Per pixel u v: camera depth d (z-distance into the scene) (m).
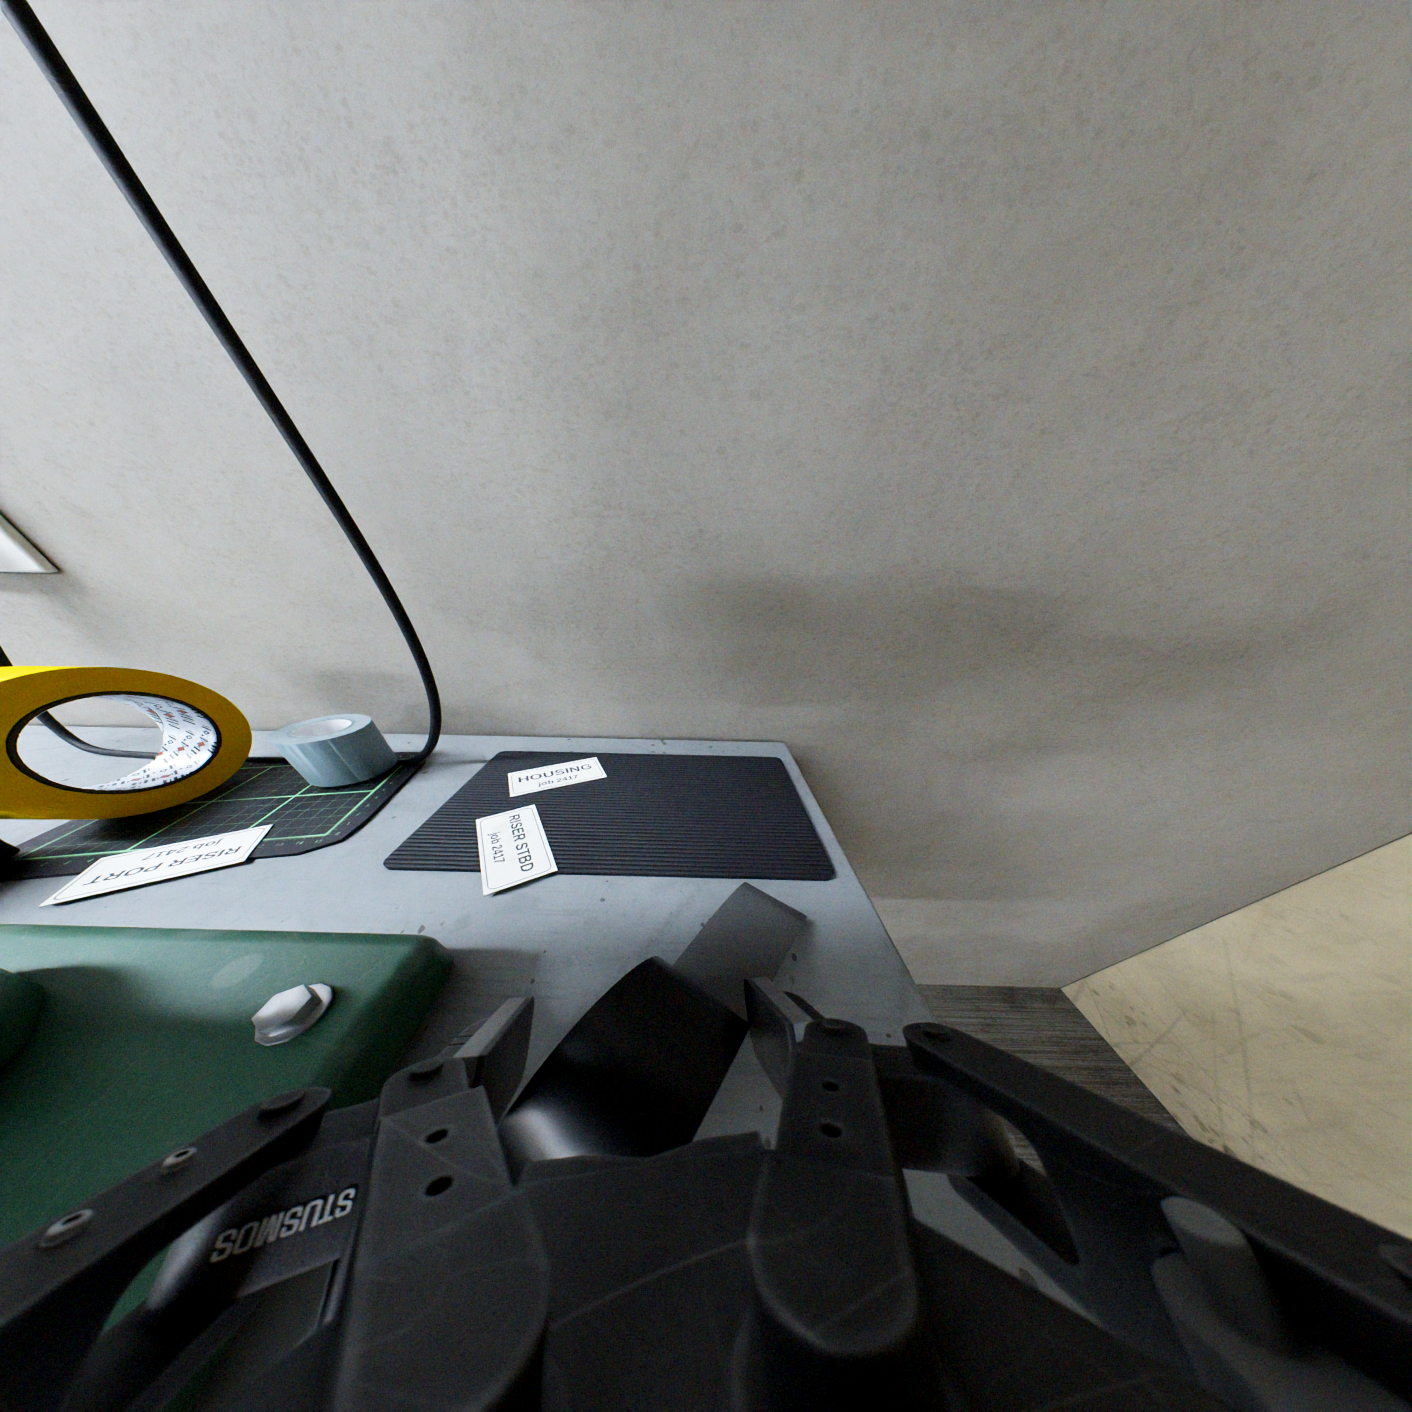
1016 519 0.232
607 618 0.279
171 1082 0.092
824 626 0.280
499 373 0.193
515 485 0.225
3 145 0.152
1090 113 0.142
